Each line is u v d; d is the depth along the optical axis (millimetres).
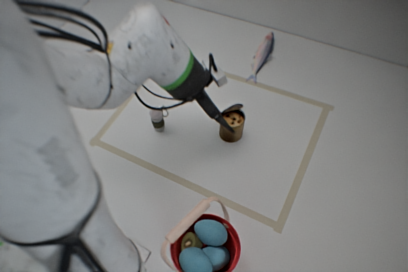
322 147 804
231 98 901
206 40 1026
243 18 1053
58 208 195
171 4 1131
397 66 914
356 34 905
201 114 882
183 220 475
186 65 538
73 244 219
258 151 812
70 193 197
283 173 777
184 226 471
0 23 115
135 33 463
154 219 746
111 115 906
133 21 460
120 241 327
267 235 708
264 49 943
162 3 1138
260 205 743
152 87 945
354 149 794
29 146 150
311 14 922
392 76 897
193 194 769
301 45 983
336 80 905
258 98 894
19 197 167
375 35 879
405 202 719
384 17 825
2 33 116
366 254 672
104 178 809
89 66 444
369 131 816
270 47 950
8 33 119
